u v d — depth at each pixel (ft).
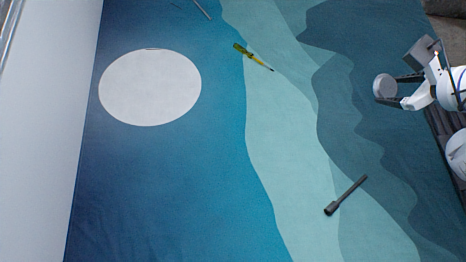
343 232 3.978
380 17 5.723
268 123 4.660
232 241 3.890
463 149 4.116
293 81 5.020
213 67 5.101
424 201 4.190
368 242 3.931
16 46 2.956
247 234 3.933
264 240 3.907
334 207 4.039
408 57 3.027
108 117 4.629
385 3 5.893
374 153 4.488
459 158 4.127
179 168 4.302
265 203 4.117
